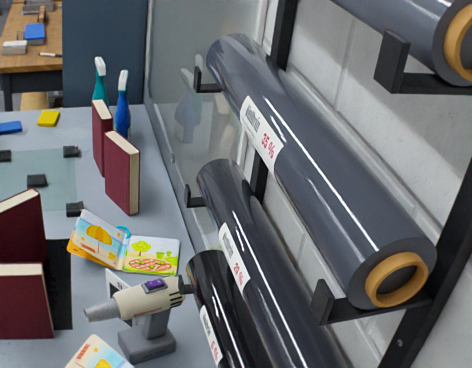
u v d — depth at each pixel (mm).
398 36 315
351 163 502
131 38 2118
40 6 3206
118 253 1443
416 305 475
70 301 1295
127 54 2154
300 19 759
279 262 713
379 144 591
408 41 309
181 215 1643
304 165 519
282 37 787
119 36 2099
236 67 704
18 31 2895
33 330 1157
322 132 548
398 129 553
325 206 474
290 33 787
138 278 1396
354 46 623
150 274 1411
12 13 3184
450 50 312
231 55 732
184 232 1577
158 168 1845
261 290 679
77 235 1379
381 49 330
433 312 487
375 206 448
